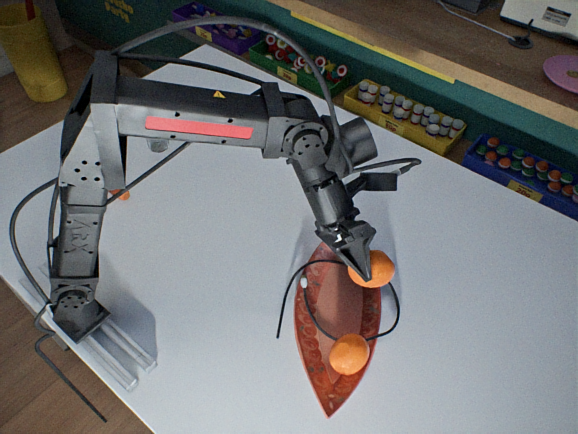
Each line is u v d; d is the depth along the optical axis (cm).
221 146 108.0
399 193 99.3
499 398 70.7
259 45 157.6
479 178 103.1
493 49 111.5
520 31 117.9
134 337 75.7
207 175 101.4
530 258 88.7
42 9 257.9
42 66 228.2
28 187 97.6
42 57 225.6
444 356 75.0
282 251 88.2
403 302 81.5
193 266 85.4
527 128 119.7
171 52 210.3
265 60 152.0
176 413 68.0
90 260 61.6
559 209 113.0
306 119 53.6
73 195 52.2
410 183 101.5
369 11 123.1
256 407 68.9
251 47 154.9
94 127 44.3
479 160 120.0
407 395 70.7
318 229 70.4
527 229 93.5
